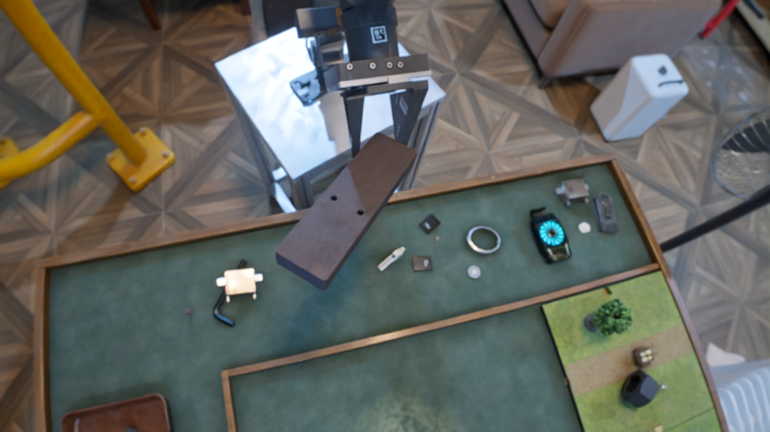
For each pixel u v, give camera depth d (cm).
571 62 174.0
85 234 155.5
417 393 72.2
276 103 94.2
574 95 200.2
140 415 66.9
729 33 235.0
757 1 231.1
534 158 183.4
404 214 85.9
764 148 75.9
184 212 162.2
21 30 95.7
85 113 131.6
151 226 158.9
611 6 146.3
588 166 93.1
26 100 178.9
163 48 195.3
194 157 172.3
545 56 177.9
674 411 71.1
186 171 169.4
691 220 176.6
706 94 209.6
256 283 78.1
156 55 193.3
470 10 219.1
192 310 75.2
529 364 75.4
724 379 98.5
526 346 76.7
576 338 75.8
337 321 76.3
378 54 40.5
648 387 67.1
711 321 158.0
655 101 158.4
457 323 76.1
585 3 146.3
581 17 151.1
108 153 163.7
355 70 39.6
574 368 73.5
